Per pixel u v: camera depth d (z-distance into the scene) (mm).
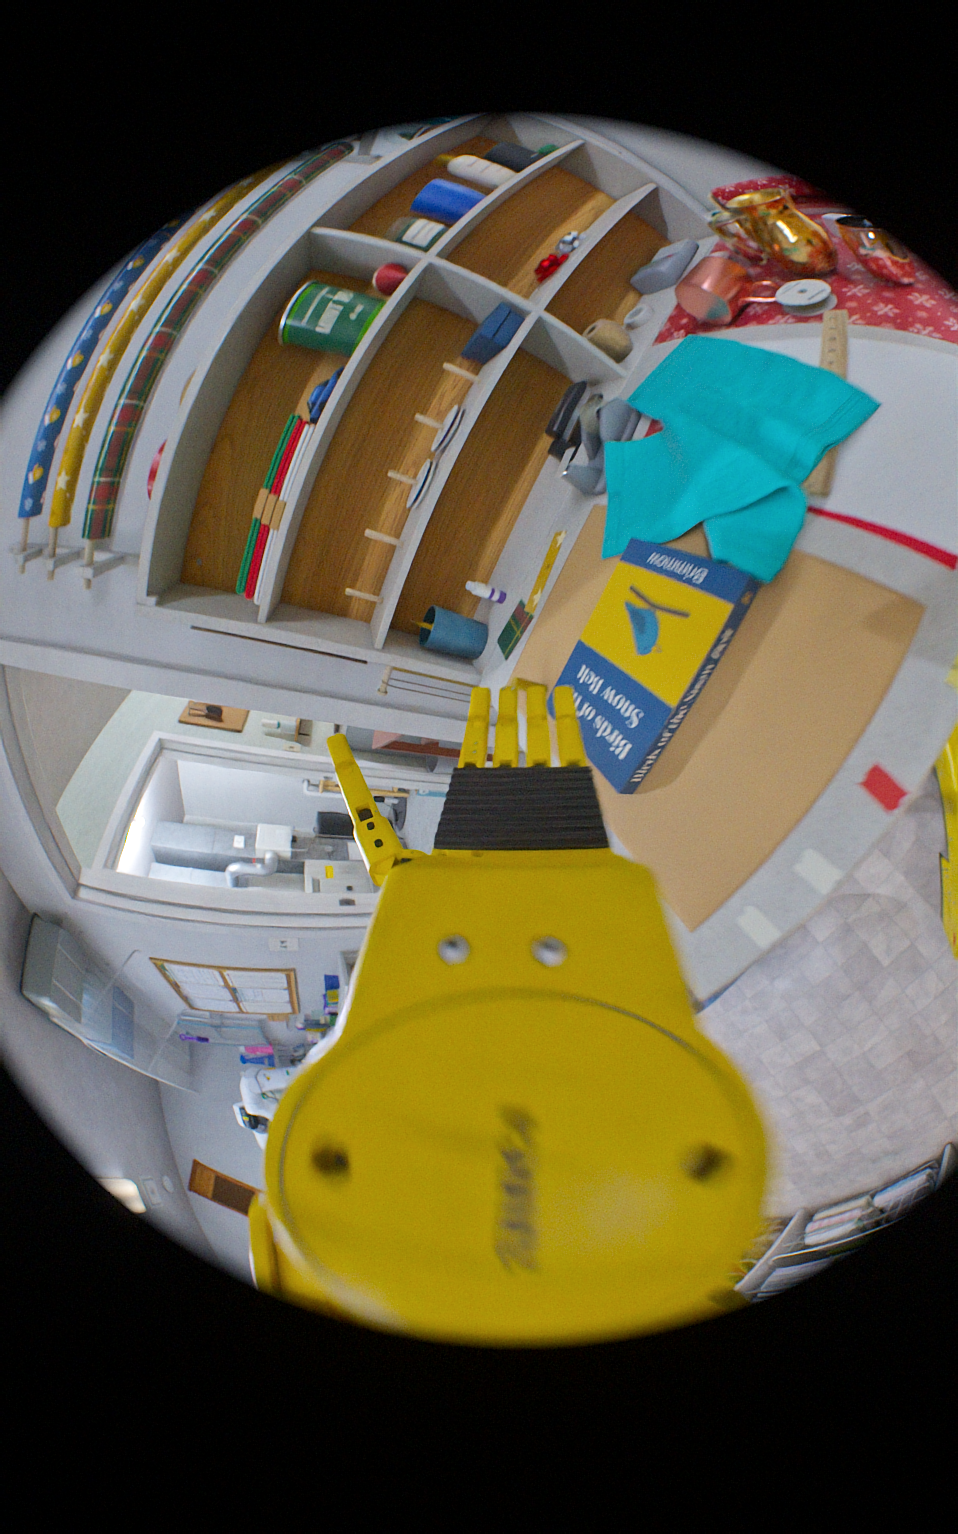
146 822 1834
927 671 133
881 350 88
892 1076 323
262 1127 677
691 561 274
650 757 300
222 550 411
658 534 327
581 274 311
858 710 174
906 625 145
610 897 71
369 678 665
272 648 547
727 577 245
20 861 323
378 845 146
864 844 158
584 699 365
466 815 154
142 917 662
